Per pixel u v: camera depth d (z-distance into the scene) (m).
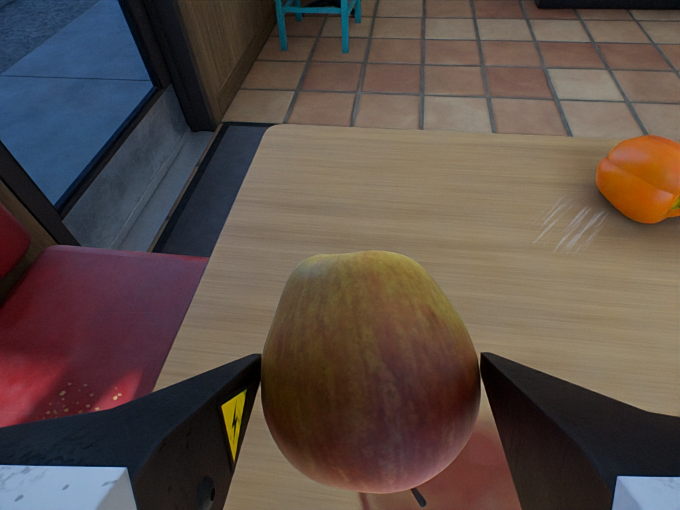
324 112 1.941
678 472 0.051
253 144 1.786
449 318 0.101
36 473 0.053
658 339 0.332
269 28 2.515
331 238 0.416
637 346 0.329
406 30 2.489
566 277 0.374
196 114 1.805
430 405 0.089
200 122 1.835
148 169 1.568
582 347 0.330
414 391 0.088
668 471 0.052
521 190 0.451
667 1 2.502
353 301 0.097
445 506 0.263
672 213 0.399
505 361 0.100
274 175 0.483
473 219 0.425
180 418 0.070
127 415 0.072
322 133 0.534
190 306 0.370
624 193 0.393
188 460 0.070
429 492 0.269
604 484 0.051
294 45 2.415
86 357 0.661
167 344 0.671
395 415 0.087
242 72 2.149
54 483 0.051
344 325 0.094
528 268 0.383
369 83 2.098
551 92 1.982
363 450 0.087
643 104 1.885
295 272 0.112
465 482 0.272
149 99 1.557
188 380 0.092
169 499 0.064
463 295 0.366
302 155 0.506
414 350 0.091
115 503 0.051
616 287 0.366
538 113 1.868
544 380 0.085
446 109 1.919
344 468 0.090
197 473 0.074
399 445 0.087
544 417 0.069
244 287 0.381
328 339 0.093
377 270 0.102
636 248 0.393
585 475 0.056
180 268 0.772
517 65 2.164
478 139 0.513
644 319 0.344
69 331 0.693
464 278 0.378
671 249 0.391
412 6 2.725
